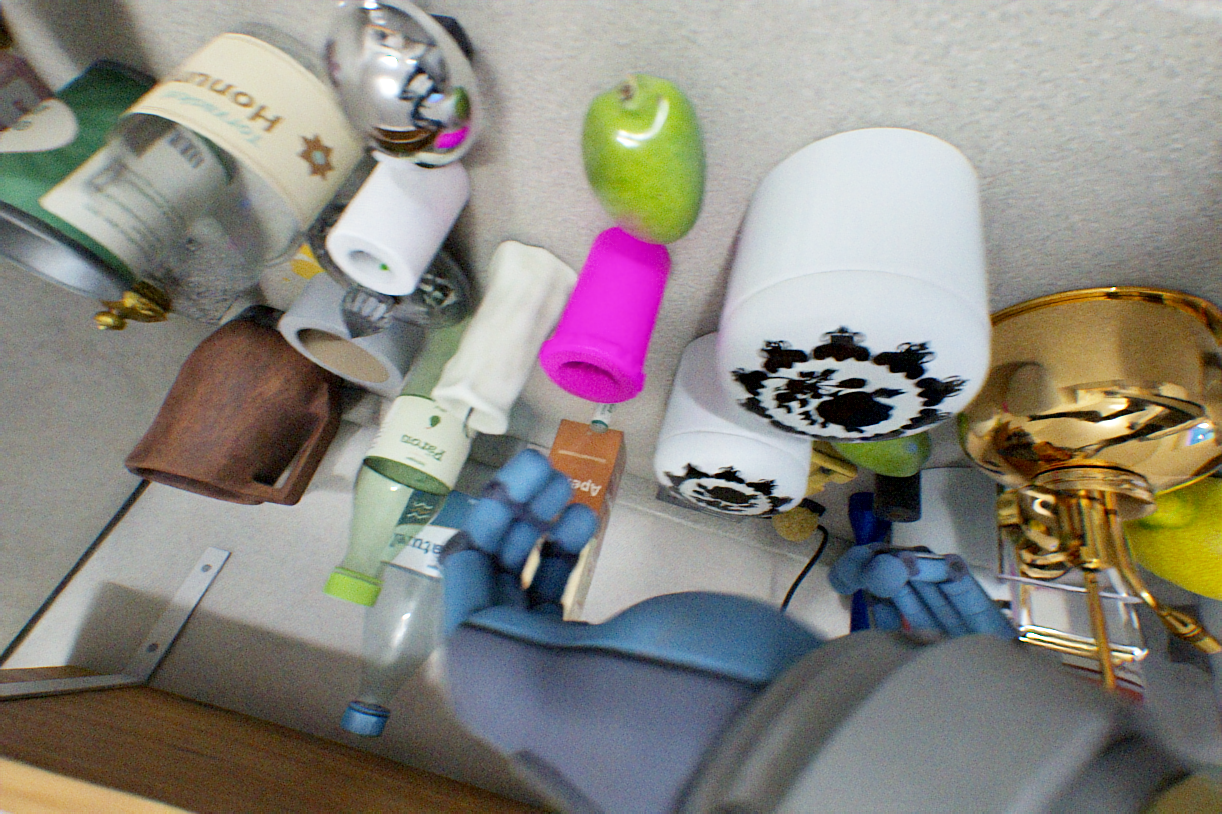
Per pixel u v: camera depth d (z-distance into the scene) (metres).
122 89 0.279
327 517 0.577
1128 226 0.209
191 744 0.386
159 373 0.541
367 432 0.624
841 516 0.554
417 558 0.431
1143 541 0.323
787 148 0.218
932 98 0.188
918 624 0.253
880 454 0.333
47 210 0.251
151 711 0.430
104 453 0.512
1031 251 0.228
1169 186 0.194
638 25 0.193
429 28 0.180
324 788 0.375
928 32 0.172
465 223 0.315
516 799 0.484
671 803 0.062
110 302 0.372
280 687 0.504
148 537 0.551
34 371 0.436
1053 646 0.293
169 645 0.507
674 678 0.067
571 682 0.079
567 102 0.227
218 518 0.565
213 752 0.382
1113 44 0.164
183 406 0.441
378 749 0.490
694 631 0.071
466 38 0.214
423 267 0.259
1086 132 0.185
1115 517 0.232
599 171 0.202
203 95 0.212
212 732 0.421
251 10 0.234
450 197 0.267
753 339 0.186
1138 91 0.172
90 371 0.476
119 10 0.256
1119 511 0.231
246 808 0.315
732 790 0.051
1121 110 0.178
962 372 0.170
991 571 0.356
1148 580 0.481
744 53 0.191
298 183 0.232
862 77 0.188
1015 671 0.051
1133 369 0.215
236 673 0.506
